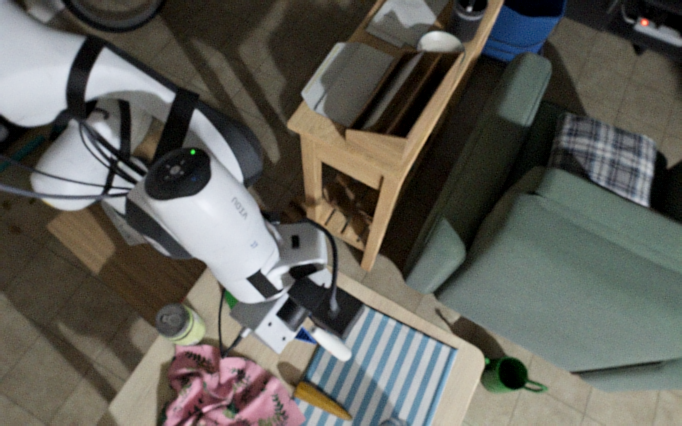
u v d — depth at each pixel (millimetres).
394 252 1745
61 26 2112
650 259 943
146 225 464
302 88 2040
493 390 1508
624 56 2230
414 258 1310
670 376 1073
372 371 860
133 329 1575
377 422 824
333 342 665
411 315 910
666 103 2122
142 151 1193
